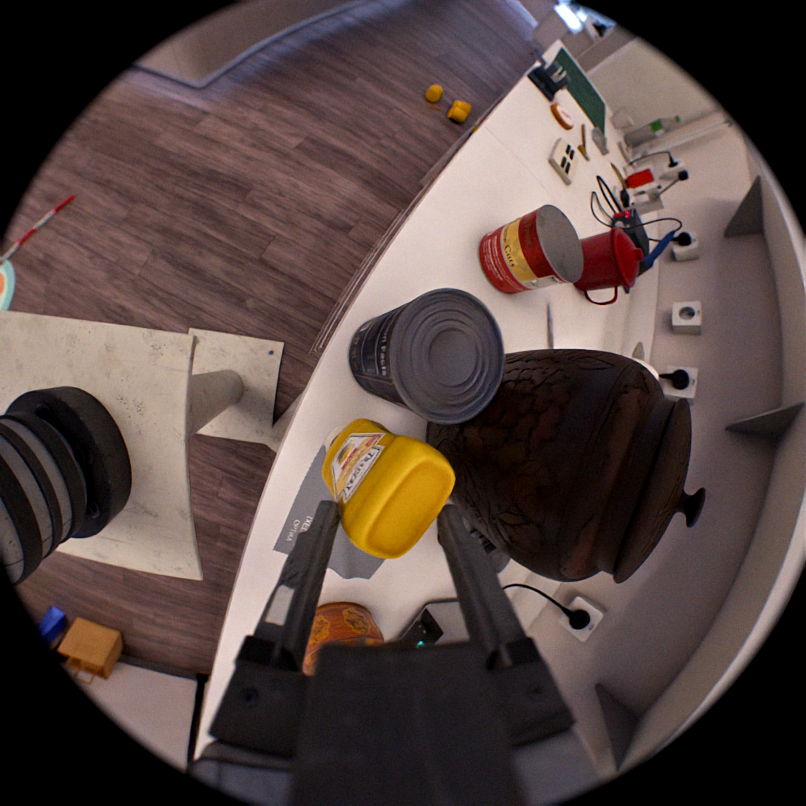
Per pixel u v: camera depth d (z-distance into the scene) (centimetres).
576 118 36.7
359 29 68.5
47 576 46.8
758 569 10.4
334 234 100.8
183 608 88.6
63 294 49.4
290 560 8.8
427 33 84.5
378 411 26.9
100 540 16.7
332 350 24.1
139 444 19.3
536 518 12.3
